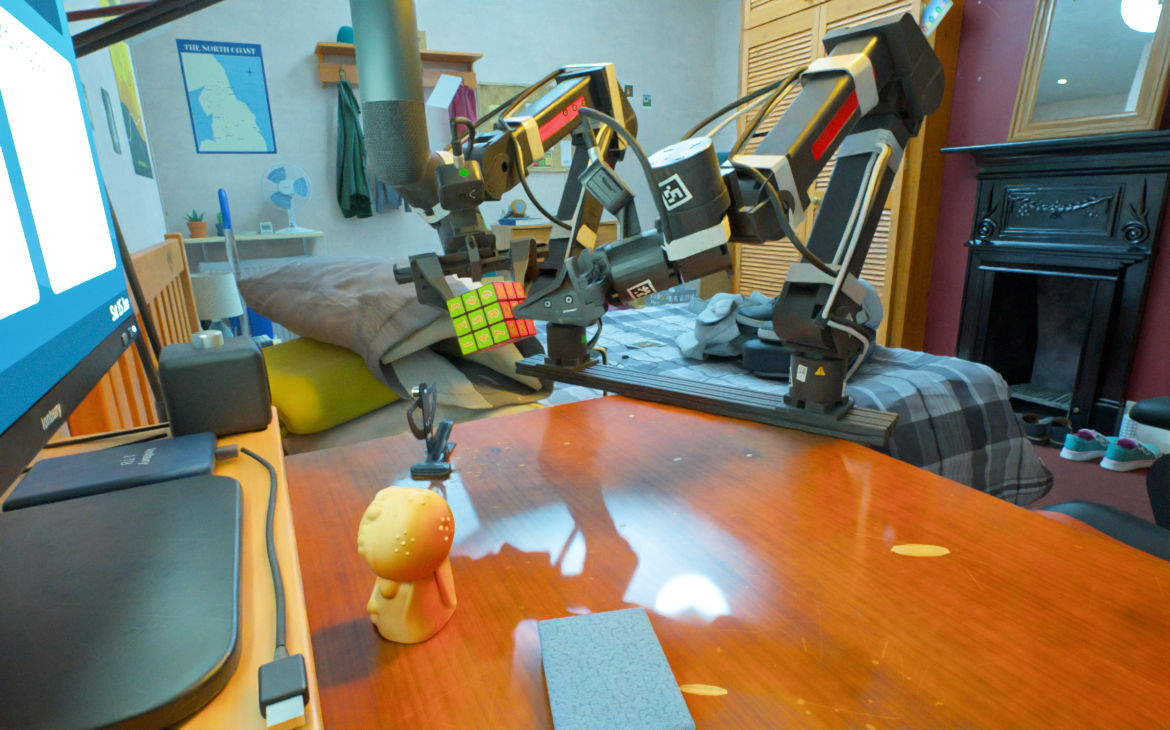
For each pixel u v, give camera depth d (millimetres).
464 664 377
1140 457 2295
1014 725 322
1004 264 2785
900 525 516
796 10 3407
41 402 266
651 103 4812
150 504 366
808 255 579
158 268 1437
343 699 353
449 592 413
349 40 3633
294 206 3712
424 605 392
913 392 1527
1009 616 403
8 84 288
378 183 3954
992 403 1615
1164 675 351
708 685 355
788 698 344
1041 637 384
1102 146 2396
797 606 420
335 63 3806
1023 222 2714
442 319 1091
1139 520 947
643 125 4826
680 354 1971
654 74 4770
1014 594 425
